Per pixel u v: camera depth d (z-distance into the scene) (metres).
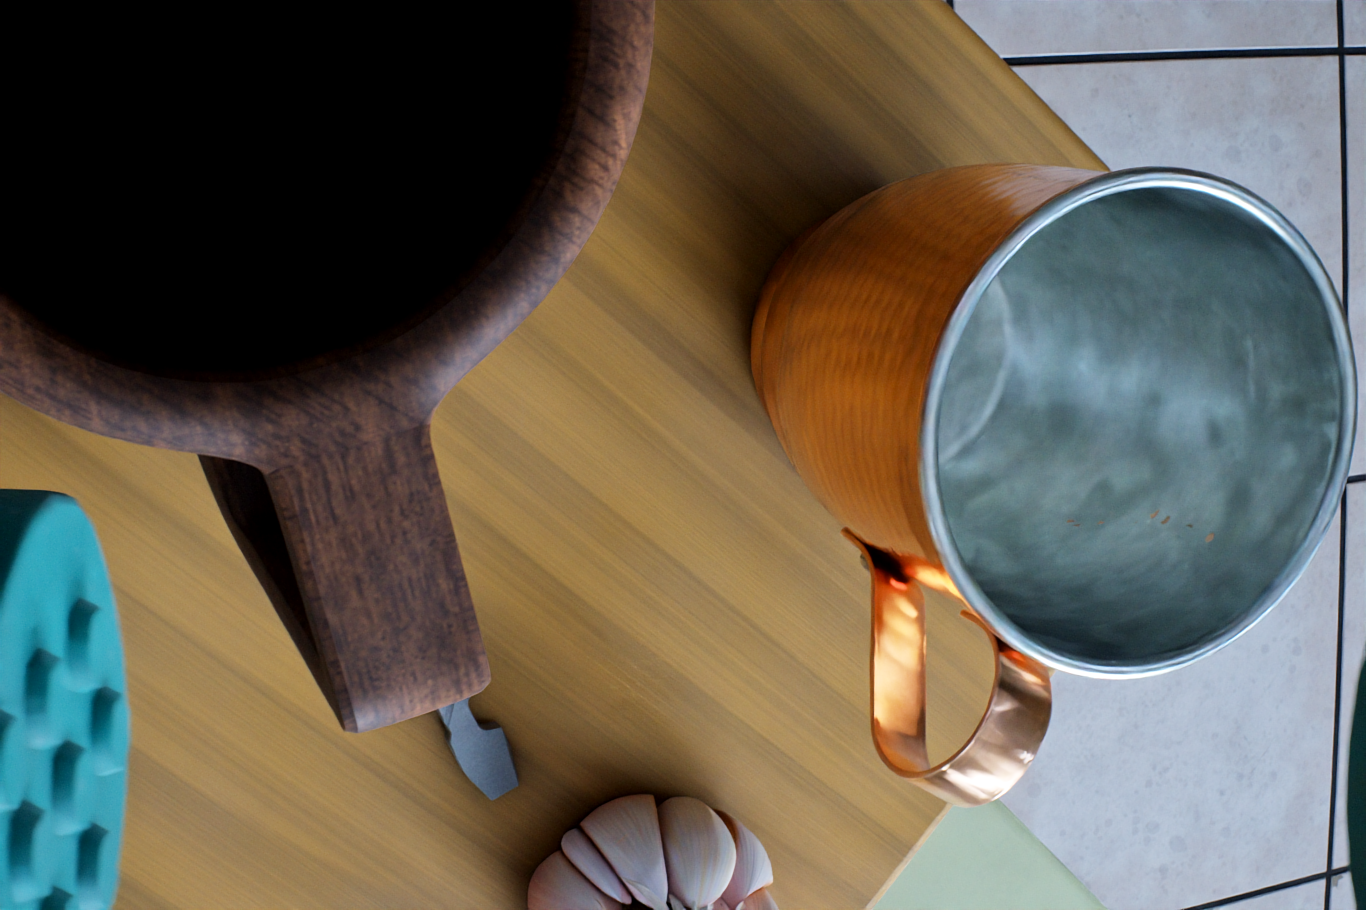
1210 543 0.400
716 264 0.454
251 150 0.407
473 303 0.261
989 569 0.431
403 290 0.281
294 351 0.267
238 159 0.406
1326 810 1.482
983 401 0.470
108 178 0.398
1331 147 1.375
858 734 0.488
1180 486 0.419
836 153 0.459
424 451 0.264
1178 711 1.417
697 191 0.450
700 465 0.462
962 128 0.468
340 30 0.406
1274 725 1.449
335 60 0.407
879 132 0.461
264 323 0.353
